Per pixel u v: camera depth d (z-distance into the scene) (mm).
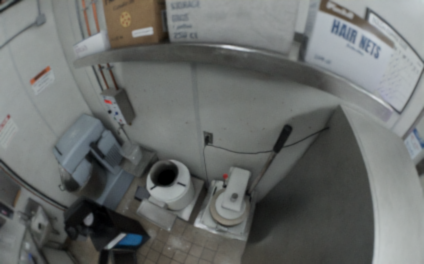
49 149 892
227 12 195
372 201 184
